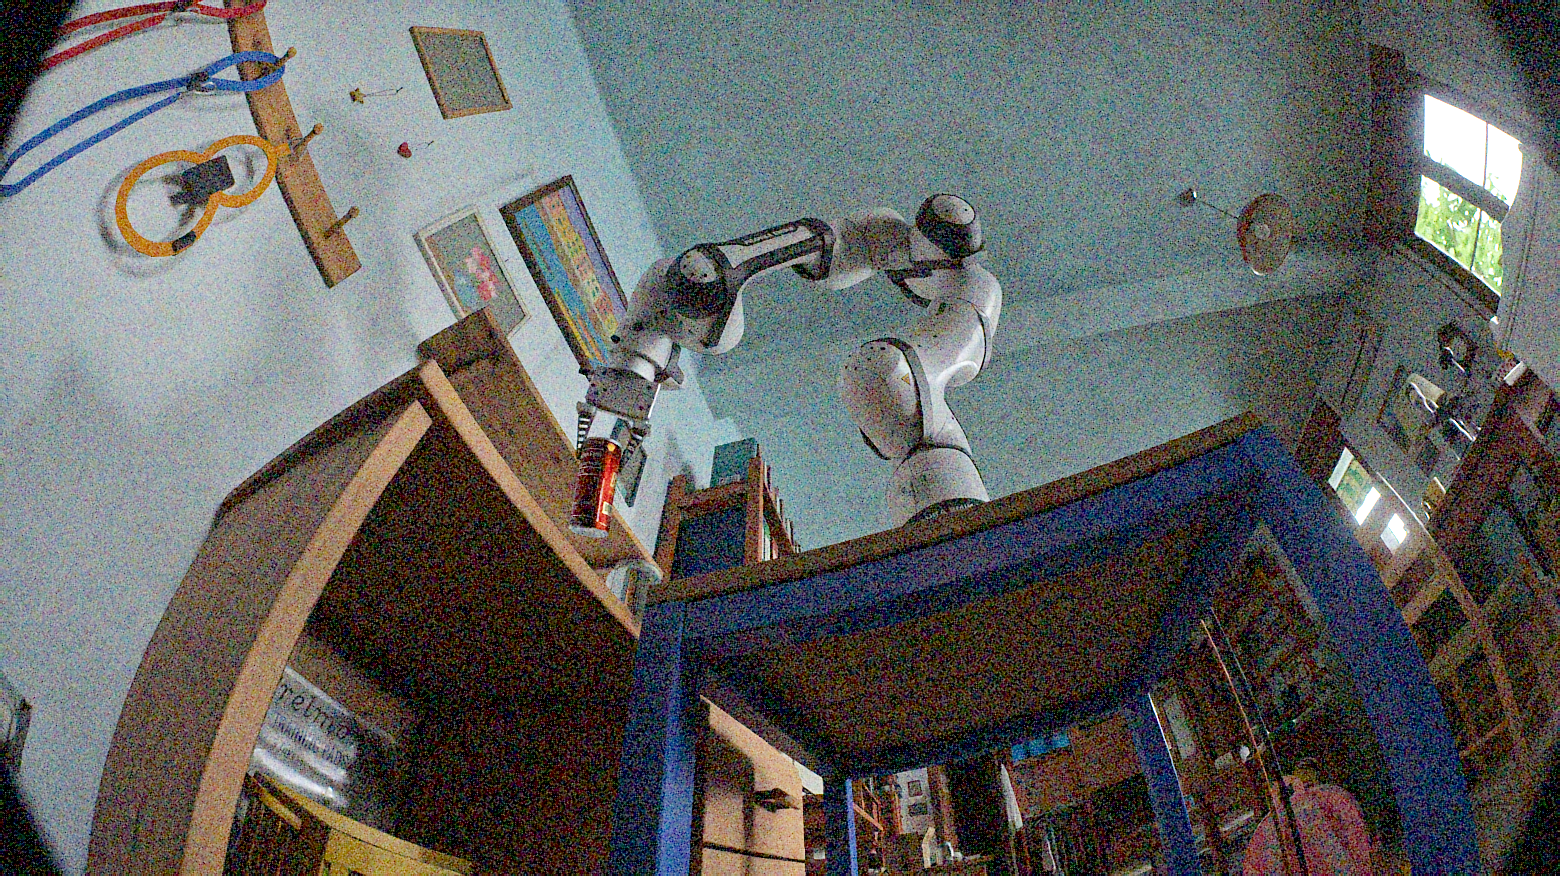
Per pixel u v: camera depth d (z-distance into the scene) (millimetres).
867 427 585
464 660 427
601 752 420
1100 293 1877
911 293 789
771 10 1377
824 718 413
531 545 291
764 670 338
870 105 1641
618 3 1310
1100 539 206
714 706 473
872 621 241
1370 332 1600
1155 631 345
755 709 323
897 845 1730
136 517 166
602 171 1528
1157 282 1809
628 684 432
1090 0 1189
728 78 1565
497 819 369
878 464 2898
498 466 257
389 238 593
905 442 582
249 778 114
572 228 1242
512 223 940
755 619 247
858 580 243
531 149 1064
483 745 446
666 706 222
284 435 391
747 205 1928
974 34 1398
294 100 339
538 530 284
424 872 152
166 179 163
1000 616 300
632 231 1739
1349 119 1027
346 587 349
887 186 1870
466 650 409
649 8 1341
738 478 1621
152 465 194
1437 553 277
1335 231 1579
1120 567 273
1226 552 228
